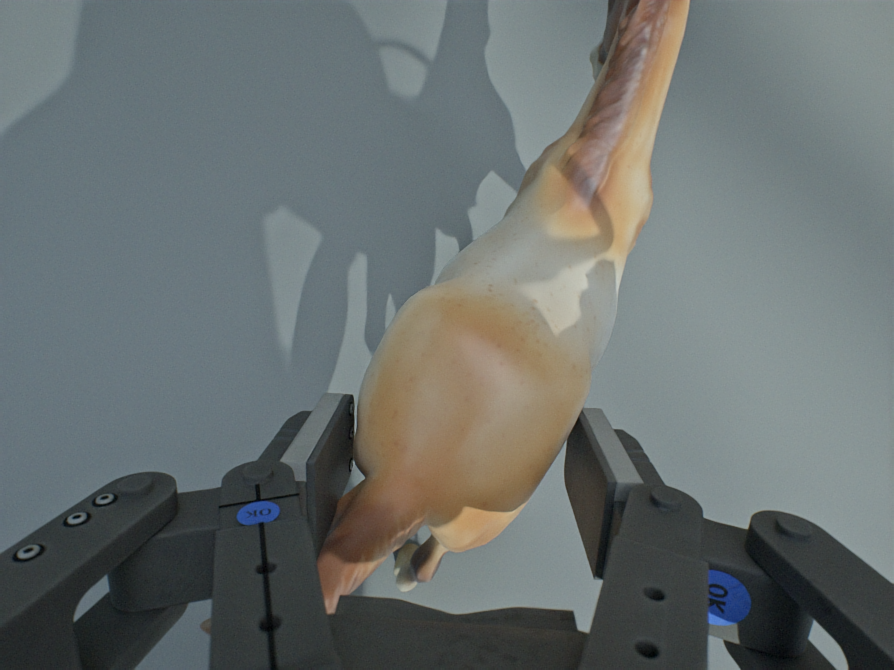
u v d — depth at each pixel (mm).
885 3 444
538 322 122
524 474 118
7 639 64
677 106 353
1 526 199
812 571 78
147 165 274
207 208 269
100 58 299
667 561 71
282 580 65
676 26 145
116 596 89
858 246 323
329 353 246
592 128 143
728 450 255
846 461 261
